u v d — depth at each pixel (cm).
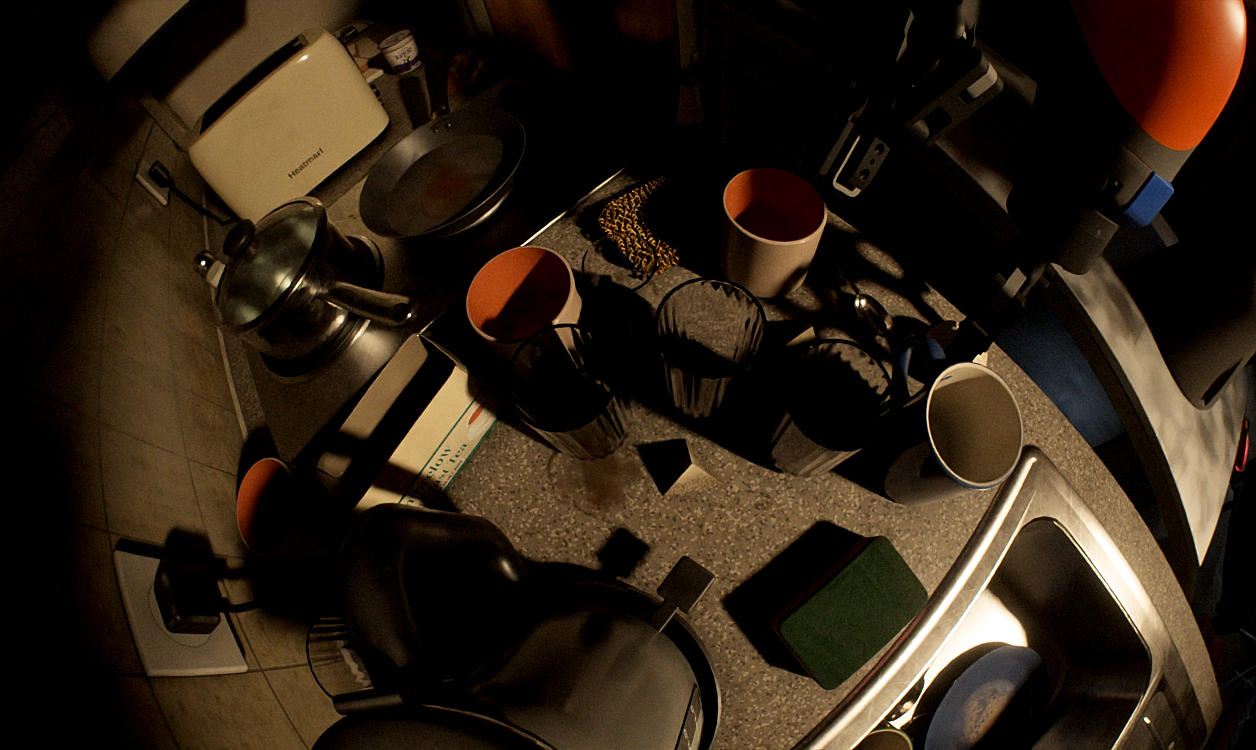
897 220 143.9
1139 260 32.2
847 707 23.2
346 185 53.1
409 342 31.3
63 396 15.5
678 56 186.9
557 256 31.9
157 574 16.6
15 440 9.3
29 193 14.1
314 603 31.1
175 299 39.2
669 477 32.5
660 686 17.5
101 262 25.8
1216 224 16.0
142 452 22.4
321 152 49.3
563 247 42.2
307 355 39.4
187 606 15.9
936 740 29.0
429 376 35.8
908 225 142.4
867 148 18.9
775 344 35.4
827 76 21.3
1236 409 19.4
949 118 15.5
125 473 19.3
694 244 38.5
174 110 67.0
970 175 40.6
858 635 23.2
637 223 39.5
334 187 53.6
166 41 52.4
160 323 33.7
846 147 19.8
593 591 28.2
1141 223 12.2
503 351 31.1
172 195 50.5
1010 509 26.4
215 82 71.9
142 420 24.2
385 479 27.6
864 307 35.0
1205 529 17.2
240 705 16.0
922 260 136.0
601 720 12.0
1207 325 19.3
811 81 21.9
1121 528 22.3
